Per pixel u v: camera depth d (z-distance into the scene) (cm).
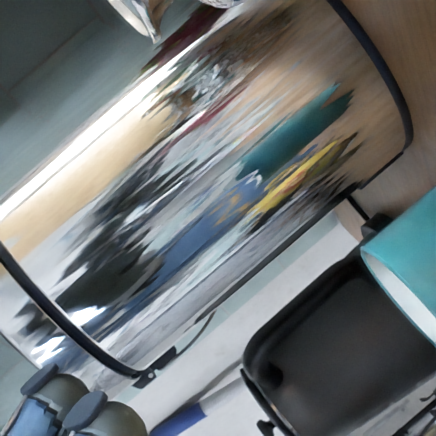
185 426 117.8
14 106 49.8
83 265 45.3
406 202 67.1
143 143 45.1
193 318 51.3
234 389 117.2
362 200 83.0
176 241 46.3
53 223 45.0
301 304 69.1
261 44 45.2
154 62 46.0
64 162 45.4
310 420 73.5
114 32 48.7
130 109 45.5
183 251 46.7
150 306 47.7
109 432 20.6
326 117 46.5
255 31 45.3
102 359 48.6
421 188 59.9
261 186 46.9
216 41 45.5
